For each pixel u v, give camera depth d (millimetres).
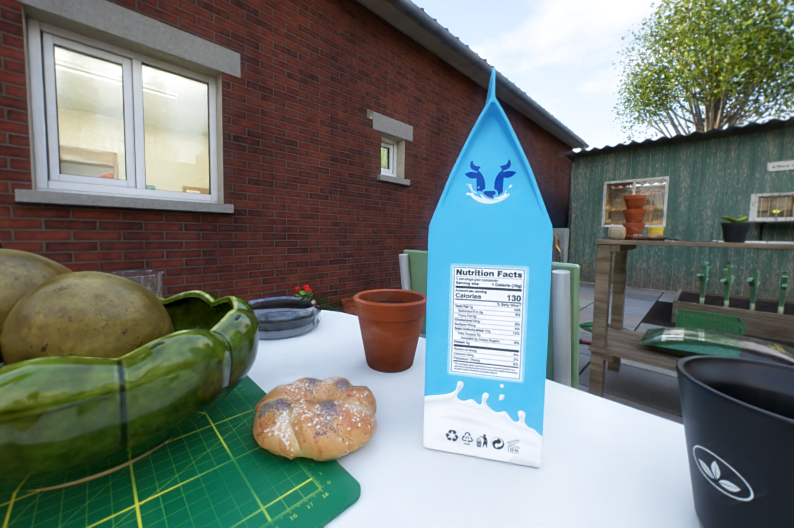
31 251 1760
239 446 217
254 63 2548
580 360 2155
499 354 206
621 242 1549
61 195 1795
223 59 2381
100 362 155
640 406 1583
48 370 140
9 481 135
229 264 2501
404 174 3878
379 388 308
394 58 3645
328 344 426
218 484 184
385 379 327
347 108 3219
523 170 200
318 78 2965
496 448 210
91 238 1929
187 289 2306
